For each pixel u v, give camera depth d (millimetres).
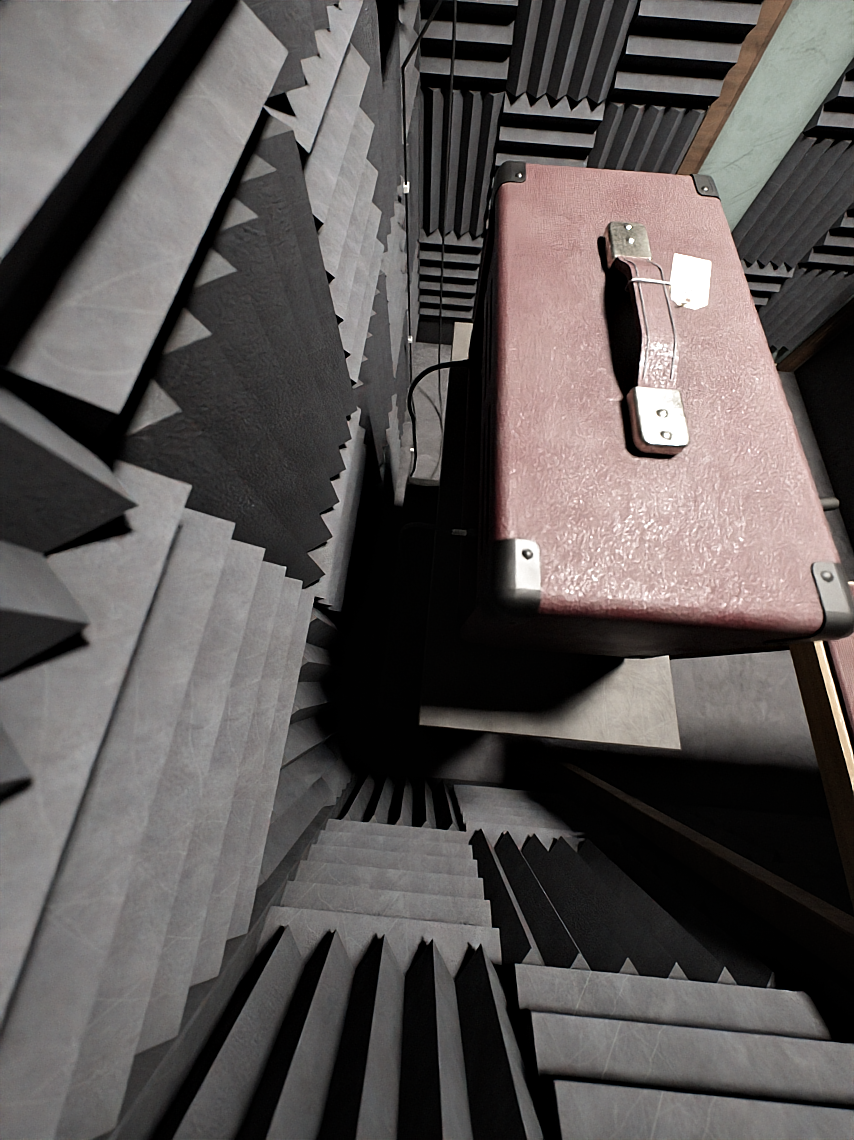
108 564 161
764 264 1162
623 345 253
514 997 303
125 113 150
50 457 119
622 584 194
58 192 120
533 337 253
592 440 225
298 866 444
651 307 235
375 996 267
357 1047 240
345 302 437
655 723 382
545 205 305
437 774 988
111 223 154
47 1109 144
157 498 178
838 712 315
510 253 283
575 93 845
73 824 163
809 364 1452
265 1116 197
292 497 348
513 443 223
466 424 468
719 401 238
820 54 805
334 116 380
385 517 980
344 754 702
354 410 530
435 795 828
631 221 301
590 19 757
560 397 236
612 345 253
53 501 132
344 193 420
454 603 420
